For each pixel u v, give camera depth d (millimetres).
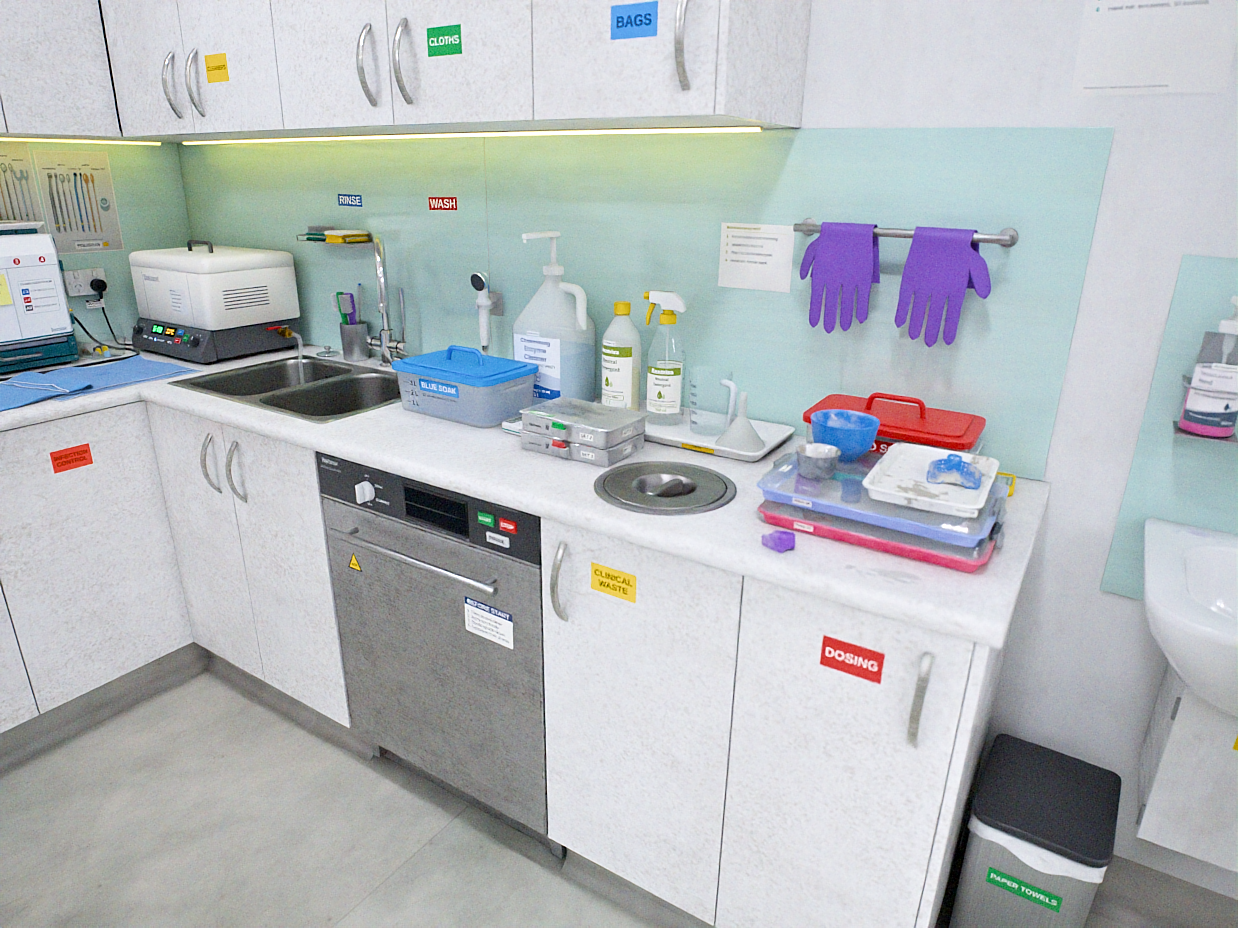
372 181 2115
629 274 1767
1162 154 1198
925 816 1102
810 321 1502
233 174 2429
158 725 2074
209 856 1676
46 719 1980
